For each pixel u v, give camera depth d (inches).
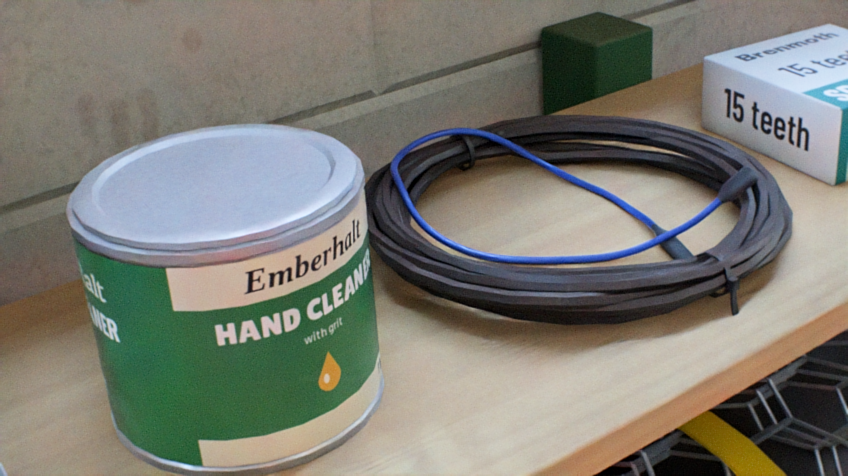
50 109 27.18
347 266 19.35
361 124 32.71
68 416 21.48
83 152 28.06
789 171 28.95
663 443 28.56
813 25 43.35
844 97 27.78
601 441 20.14
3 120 26.58
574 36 34.12
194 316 18.25
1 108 26.46
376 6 31.78
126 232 18.11
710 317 23.21
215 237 17.82
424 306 24.26
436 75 33.80
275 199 19.02
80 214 18.84
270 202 18.93
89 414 21.50
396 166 27.33
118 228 18.25
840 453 30.43
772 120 29.24
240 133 21.58
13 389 22.37
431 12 32.80
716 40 40.35
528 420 20.61
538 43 35.64
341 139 32.48
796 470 29.82
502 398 21.24
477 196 28.71
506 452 19.85
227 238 17.81
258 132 21.53
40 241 28.12
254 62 30.03
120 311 18.69
